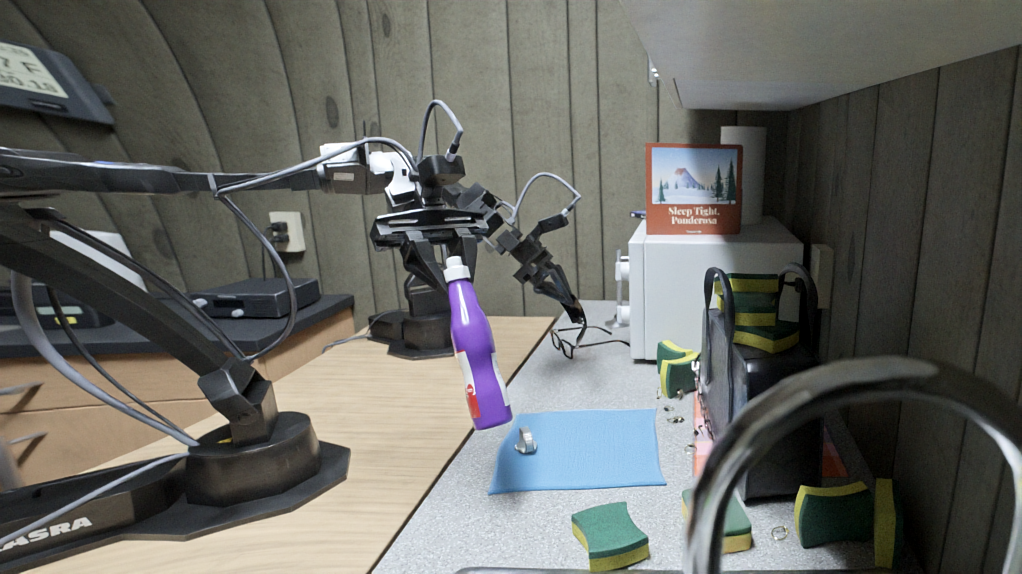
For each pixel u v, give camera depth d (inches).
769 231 52.09
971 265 22.31
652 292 46.97
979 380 11.55
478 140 65.67
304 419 33.16
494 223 42.47
